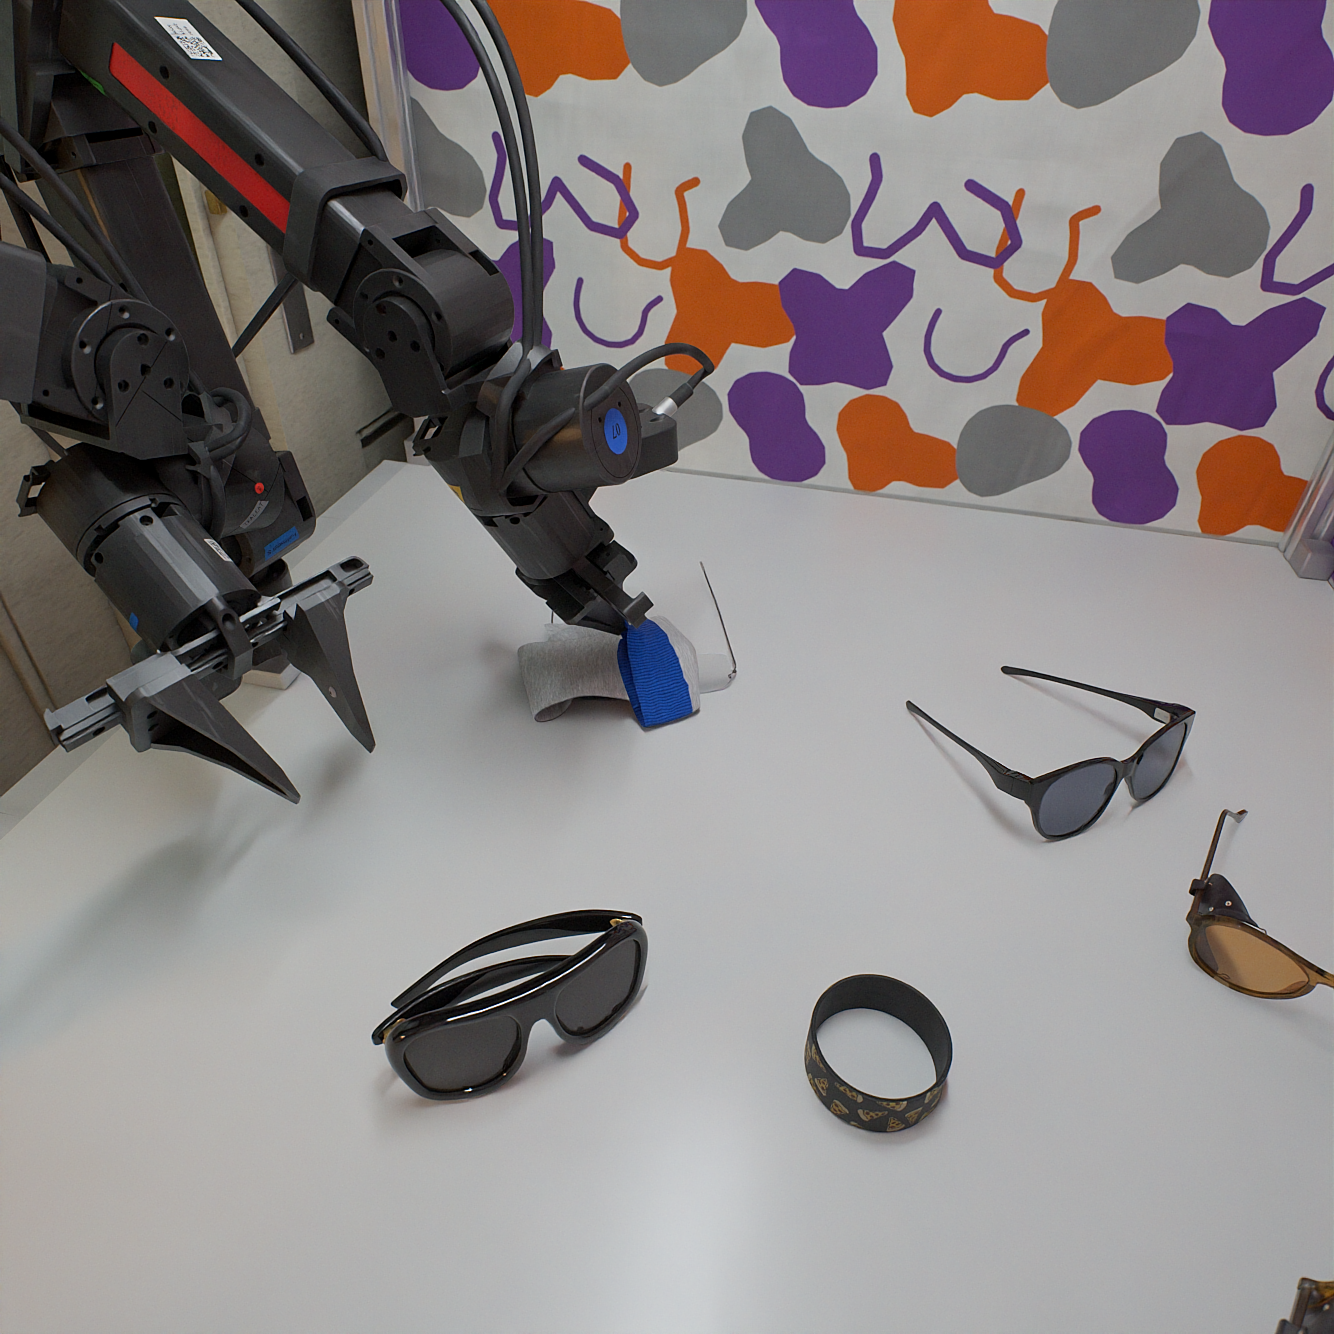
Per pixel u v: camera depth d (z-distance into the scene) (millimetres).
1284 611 780
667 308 874
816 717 653
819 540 861
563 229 852
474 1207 387
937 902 523
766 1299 361
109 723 409
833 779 603
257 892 518
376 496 915
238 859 537
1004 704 670
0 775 976
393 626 733
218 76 432
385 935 497
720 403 918
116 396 406
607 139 797
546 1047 447
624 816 572
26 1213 379
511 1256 372
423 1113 419
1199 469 847
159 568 426
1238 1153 410
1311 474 826
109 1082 426
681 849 551
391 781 592
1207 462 842
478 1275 366
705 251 835
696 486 948
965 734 642
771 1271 370
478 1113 420
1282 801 594
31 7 415
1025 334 813
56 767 599
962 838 563
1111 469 867
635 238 842
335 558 816
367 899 516
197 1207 383
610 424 463
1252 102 677
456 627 734
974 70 707
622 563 562
